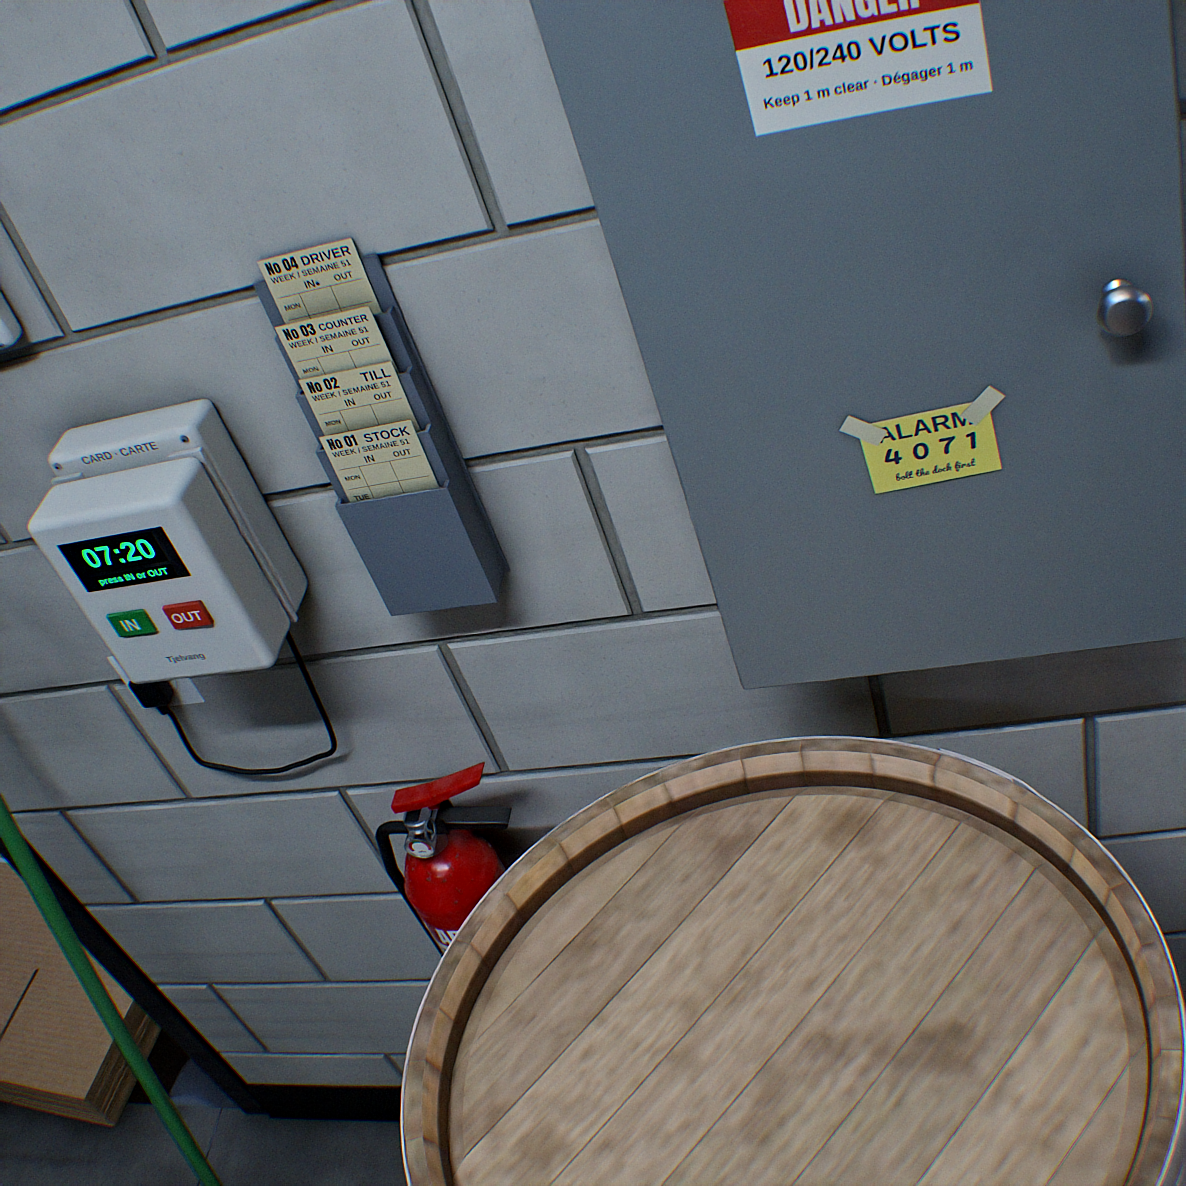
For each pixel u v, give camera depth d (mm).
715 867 1102
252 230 998
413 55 886
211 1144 2095
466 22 867
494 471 1131
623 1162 925
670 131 772
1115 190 755
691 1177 901
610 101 763
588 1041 1011
